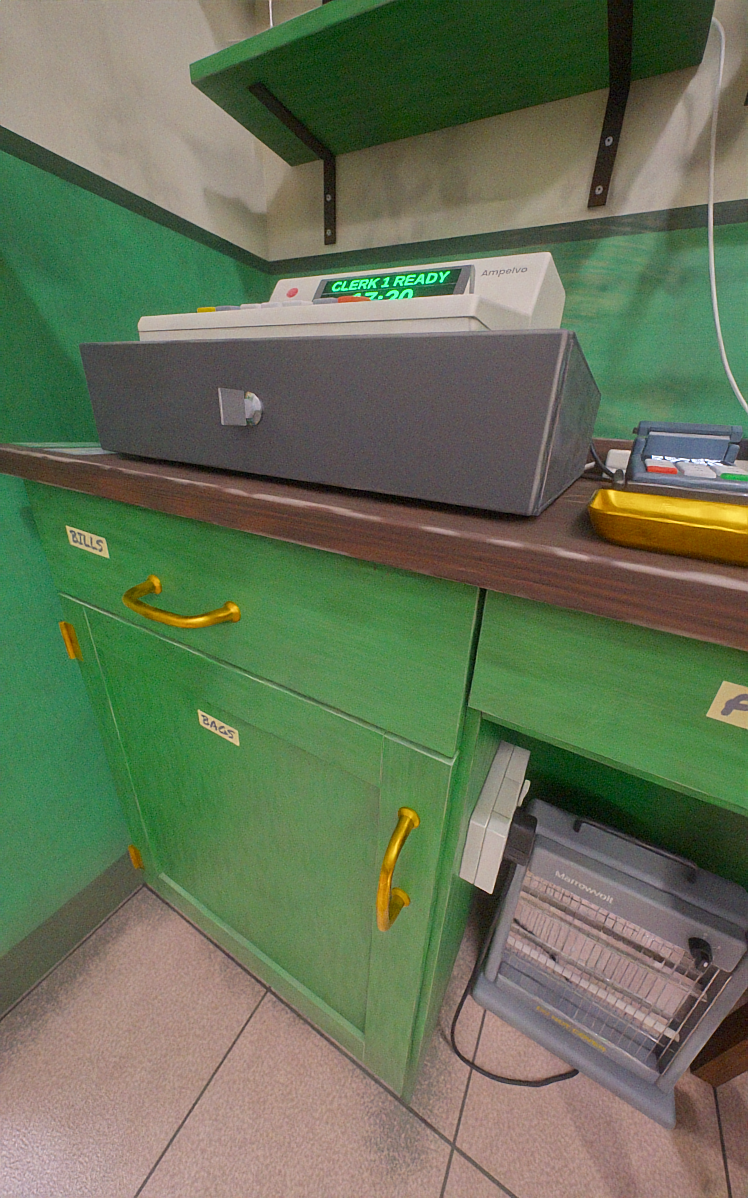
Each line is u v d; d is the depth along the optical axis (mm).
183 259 609
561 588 194
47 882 647
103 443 374
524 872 567
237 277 693
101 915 751
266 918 563
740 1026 558
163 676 456
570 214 525
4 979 623
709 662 196
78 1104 556
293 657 340
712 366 509
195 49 558
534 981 659
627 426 570
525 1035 649
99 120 487
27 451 391
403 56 448
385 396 233
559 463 263
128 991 666
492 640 247
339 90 501
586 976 604
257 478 327
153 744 548
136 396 332
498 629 243
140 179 537
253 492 270
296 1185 509
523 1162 536
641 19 390
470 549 209
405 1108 572
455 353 208
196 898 669
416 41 429
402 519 225
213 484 287
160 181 558
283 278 738
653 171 478
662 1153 551
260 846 499
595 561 183
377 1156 533
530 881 595
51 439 518
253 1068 597
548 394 195
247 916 592
